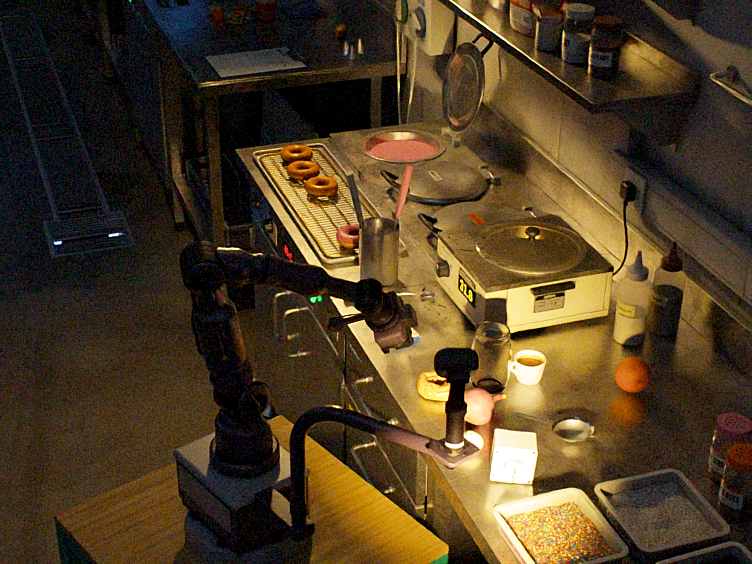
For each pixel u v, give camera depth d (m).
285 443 2.653
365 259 2.858
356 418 1.978
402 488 2.642
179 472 2.350
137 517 2.441
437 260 2.858
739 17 2.435
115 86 6.554
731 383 2.543
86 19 7.073
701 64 2.582
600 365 2.599
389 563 2.331
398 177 3.306
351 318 2.263
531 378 2.518
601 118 3.015
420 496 2.566
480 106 3.426
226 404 2.226
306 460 2.602
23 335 4.392
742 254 2.465
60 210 5.298
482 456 2.326
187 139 5.004
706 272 2.682
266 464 2.274
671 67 2.668
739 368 2.587
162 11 4.710
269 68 4.154
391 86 4.406
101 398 4.058
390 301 2.206
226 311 2.108
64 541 2.442
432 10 3.729
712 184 2.610
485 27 2.969
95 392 4.087
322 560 2.337
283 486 2.265
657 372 2.577
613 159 2.896
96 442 3.851
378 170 3.398
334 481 2.542
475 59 3.453
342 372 2.957
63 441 3.854
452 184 3.265
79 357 4.270
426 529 2.415
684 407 2.468
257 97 5.020
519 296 2.645
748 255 2.448
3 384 4.125
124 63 6.170
